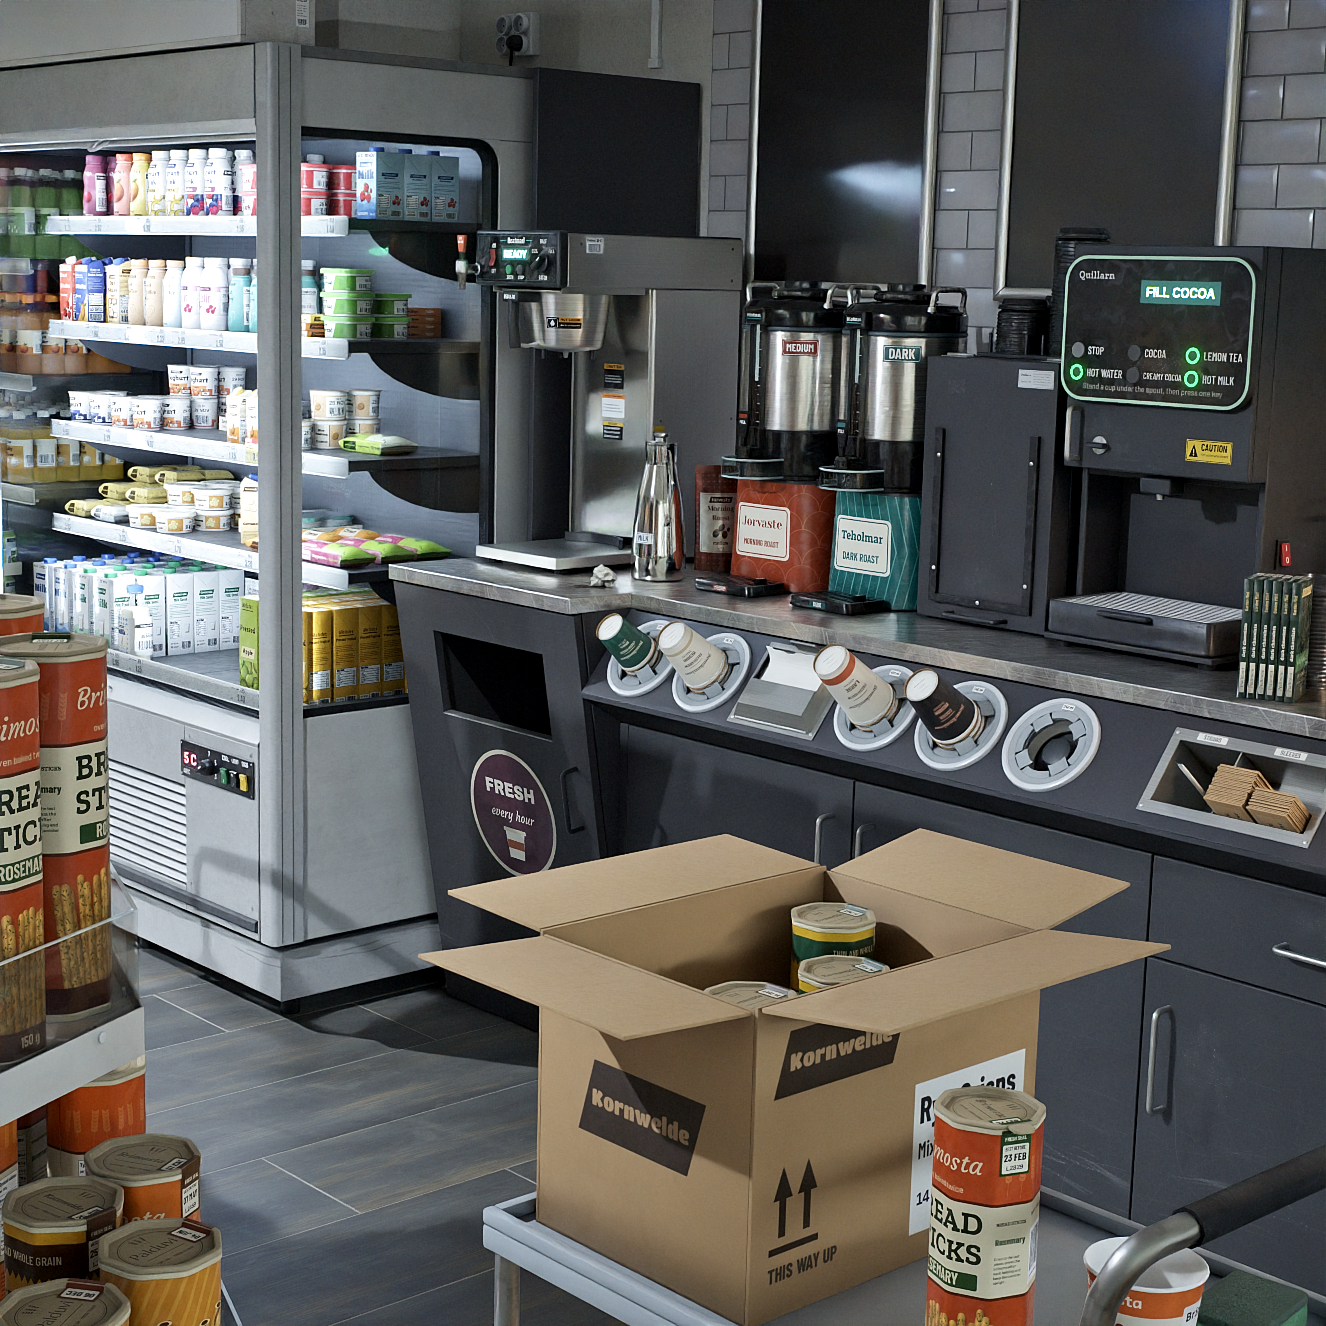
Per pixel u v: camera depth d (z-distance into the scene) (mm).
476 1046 4553
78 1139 1686
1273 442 3542
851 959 1912
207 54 4430
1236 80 3939
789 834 3988
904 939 2057
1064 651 3717
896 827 3796
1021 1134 1542
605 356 4671
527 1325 3357
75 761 1401
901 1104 1843
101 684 1411
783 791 3989
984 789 3513
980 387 3896
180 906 4837
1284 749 3224
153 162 5087
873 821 3834
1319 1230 3256
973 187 4416
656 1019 1675
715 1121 1759
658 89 4872
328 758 4601
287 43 4295
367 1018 4705
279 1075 4363
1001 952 1852
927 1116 1868
